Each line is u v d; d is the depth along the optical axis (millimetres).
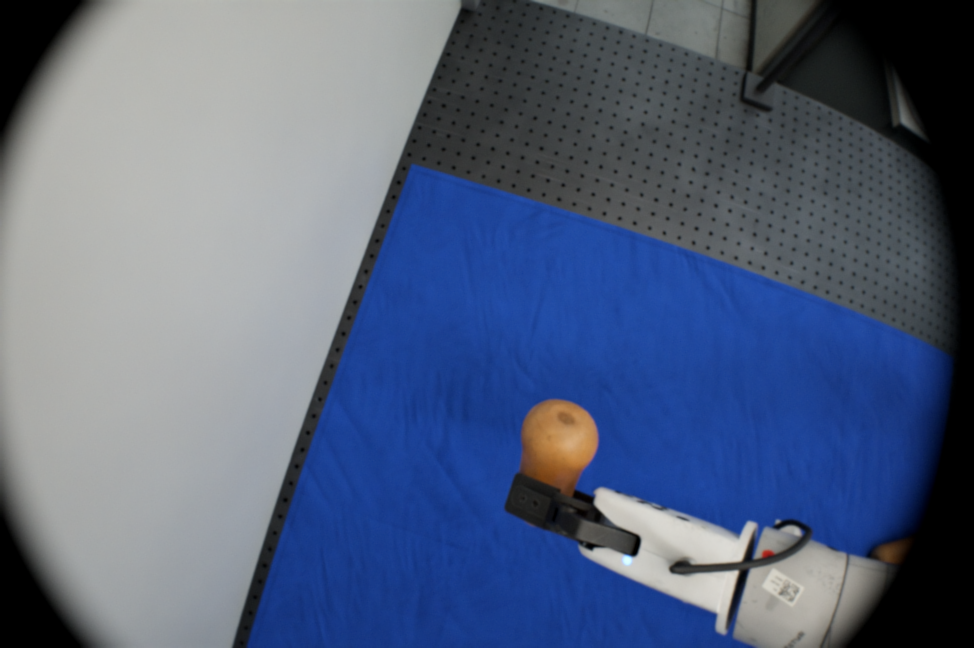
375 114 532
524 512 329
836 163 695
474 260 663
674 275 660
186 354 316
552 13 734
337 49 387
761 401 631
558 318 649
